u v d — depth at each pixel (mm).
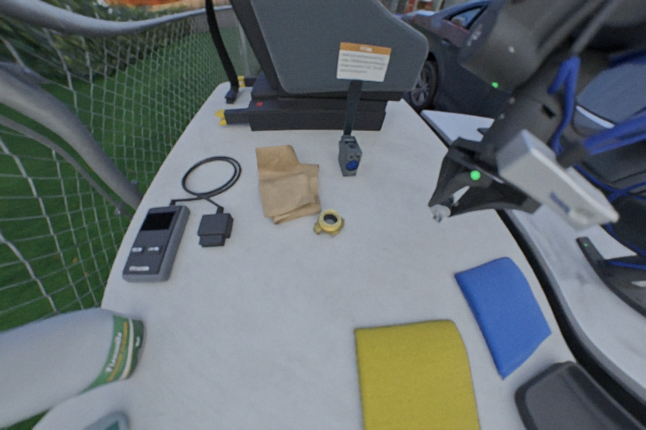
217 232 247
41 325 87
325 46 278
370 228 296
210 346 185
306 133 447
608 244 317
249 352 187
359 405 165
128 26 414
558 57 94
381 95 403
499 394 165
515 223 341
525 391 147
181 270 231
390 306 228
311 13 235
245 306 215
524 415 140
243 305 215
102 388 132
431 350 187
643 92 1013
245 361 181
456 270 263
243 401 158
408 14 3115
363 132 472
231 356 182
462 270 264
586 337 197
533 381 158
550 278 267
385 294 237
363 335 199
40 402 87
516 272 252
